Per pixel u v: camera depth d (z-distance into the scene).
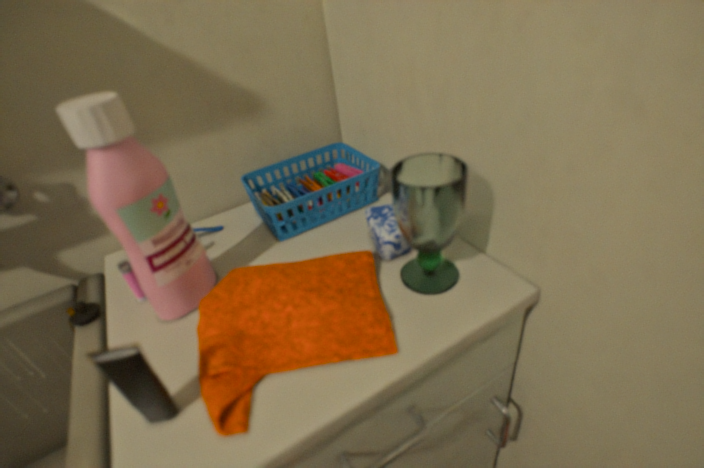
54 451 0.759
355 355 0.427
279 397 0.403
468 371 0.503
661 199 0.320
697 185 0.294
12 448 0.711
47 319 0.637
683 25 0.265
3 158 0.550
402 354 0.427
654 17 0.277
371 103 0.661
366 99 0.670
